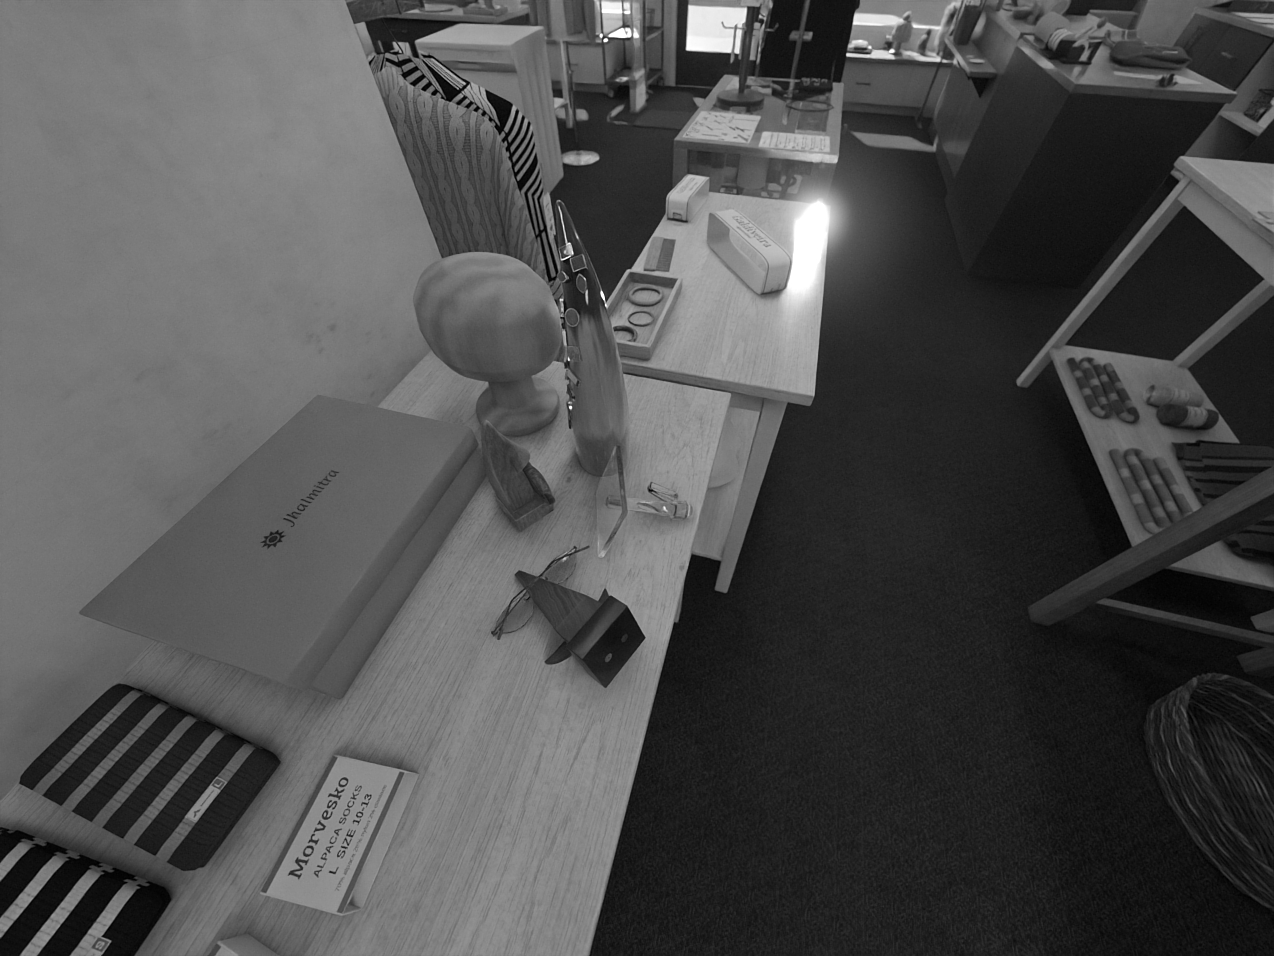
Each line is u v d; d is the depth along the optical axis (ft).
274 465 1.720
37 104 1.249
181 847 1.193
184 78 1.527
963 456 6.090
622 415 1.779
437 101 2.411
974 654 4.481
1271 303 8.493
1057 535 5.334
